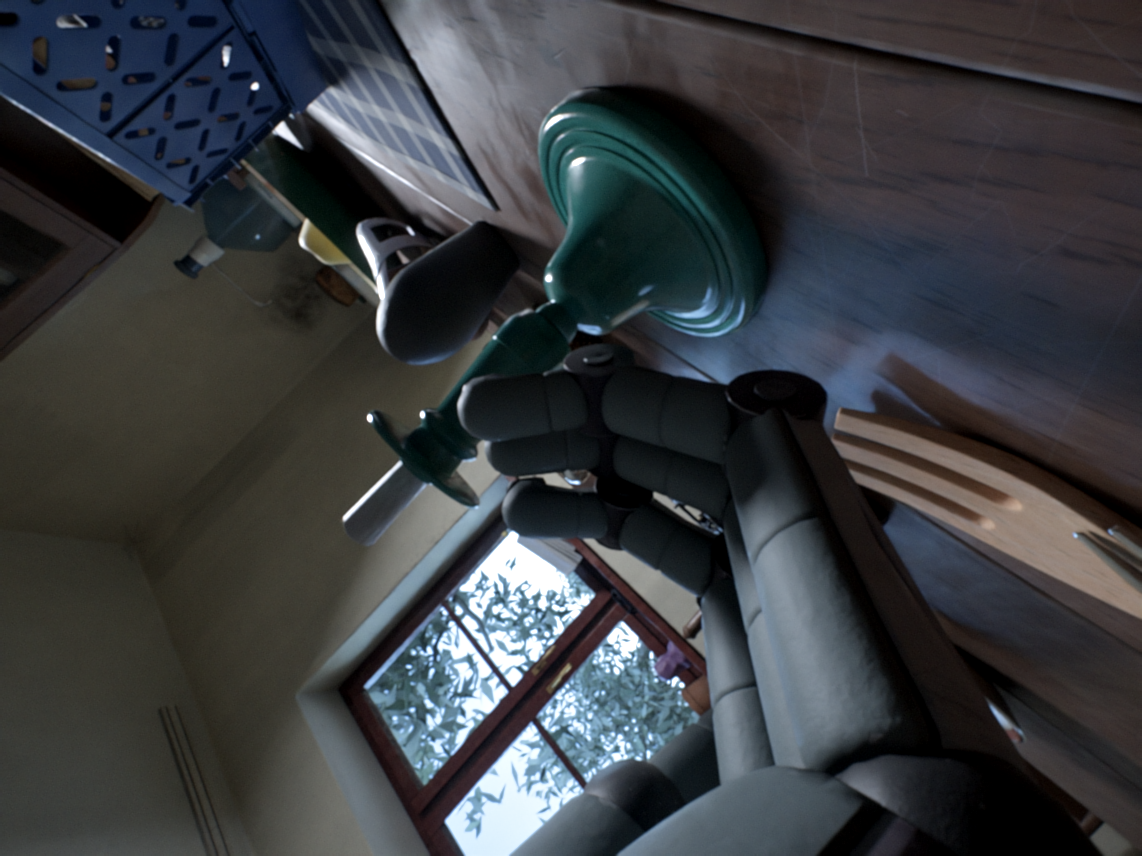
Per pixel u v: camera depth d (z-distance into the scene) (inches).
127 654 73.04
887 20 3.18
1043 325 4.02
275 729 69.33
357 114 13.28
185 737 68.75
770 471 2.46
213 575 82.72
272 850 63.37
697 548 4.03
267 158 20.52
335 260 24.97
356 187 23.16
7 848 48.34
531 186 9.01
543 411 3.63
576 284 6.37
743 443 2.77
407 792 68.45
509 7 5.65
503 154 8.80
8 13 48.39
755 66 4.05
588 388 3.60
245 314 80.00
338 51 10.65
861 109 3.71
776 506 2.29
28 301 54.08
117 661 71.11
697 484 3.77
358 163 18.52
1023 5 2.71
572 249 6.46
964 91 3.18
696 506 3.90
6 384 65.08
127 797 58.92
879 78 3.46
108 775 59.28
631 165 5.69
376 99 11.27
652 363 11.99
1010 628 9.06
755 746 2.82
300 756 66.86
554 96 6.35
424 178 13.67
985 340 4.52
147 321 71.32
